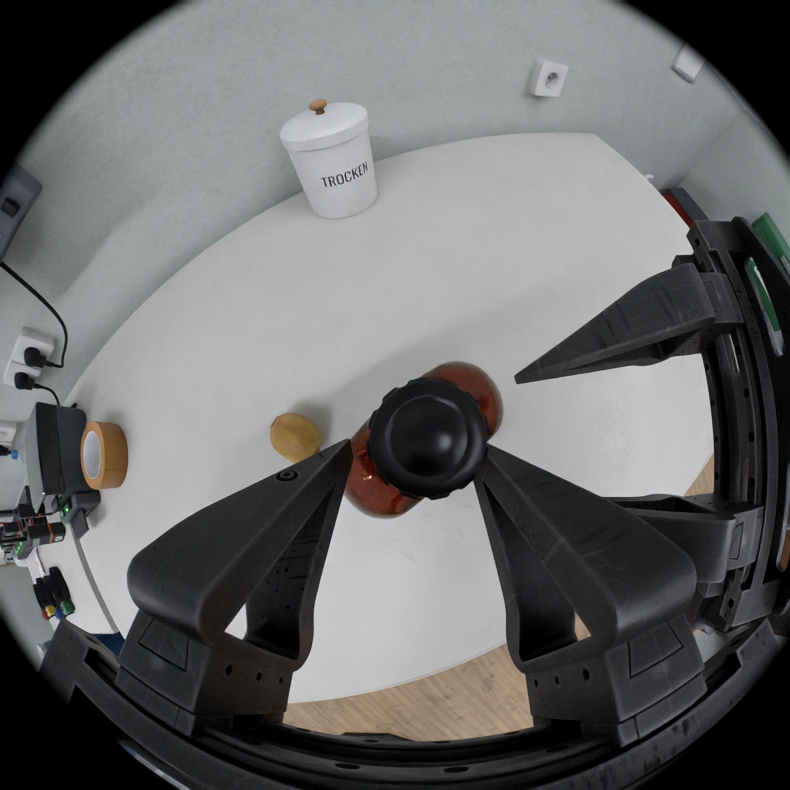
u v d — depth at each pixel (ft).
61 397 1.054
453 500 0.864
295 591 0.185
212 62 0.316
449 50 0.597
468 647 0.755
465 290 0.987
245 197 1.042
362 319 0.984
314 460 0.250
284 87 0.587
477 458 0.210
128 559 0.844
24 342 0.521
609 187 1.100
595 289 0.972
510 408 0.906
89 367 1.058
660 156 1.651
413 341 0.960
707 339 0.187
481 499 0.268
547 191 1.083
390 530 0.855
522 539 0.212
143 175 0.570
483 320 0.963
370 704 0.840
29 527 0.542
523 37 0.492
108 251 0.724
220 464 0.916
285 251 1.064
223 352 0.994
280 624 0.167
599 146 1.200
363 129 0.687
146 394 0.988
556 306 0.963
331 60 0.538
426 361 0.946
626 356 0.270
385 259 1.026
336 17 0.329
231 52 0.317
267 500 0.174
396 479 0.209
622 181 1.118
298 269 1.040
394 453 0.214
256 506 0.165
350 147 0.727
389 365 0.949
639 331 0.201
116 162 0.420
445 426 0.211
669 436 0.846
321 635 0.786
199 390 0.972
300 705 0.835
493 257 1.010
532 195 1.077
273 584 0.188
